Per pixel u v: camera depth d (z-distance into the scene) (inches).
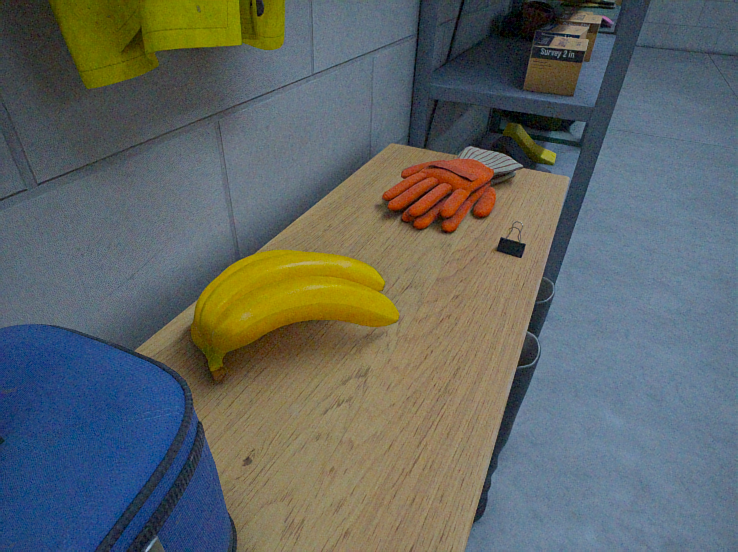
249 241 24.27
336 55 27.08
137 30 12.12
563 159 68.70
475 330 18.70
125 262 17.38
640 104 110.93
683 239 60.23
